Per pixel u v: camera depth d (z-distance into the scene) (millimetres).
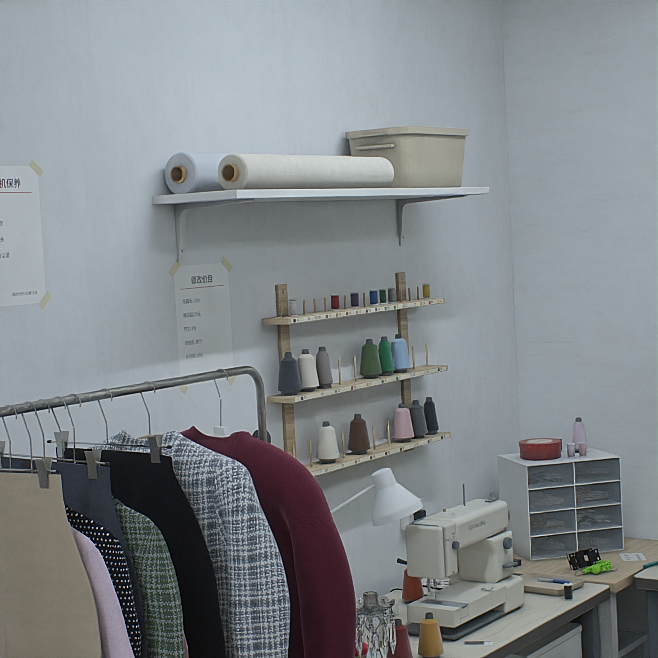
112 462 2855
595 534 4816
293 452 3864
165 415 3532
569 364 4906
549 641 4025
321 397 4068
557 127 4858
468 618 3757
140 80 3465
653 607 4300
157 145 3513
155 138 3507
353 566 4194
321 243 4071
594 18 4751
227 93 3733
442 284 4612
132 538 2666
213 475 2846
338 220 4140
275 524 3053
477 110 4802
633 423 4792
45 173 3211
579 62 4794
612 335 4808
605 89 4750
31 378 3175
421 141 4062
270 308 3878
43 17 3209
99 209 3349
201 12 3650
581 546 4704
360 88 4235
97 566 2547
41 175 3202
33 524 2574
